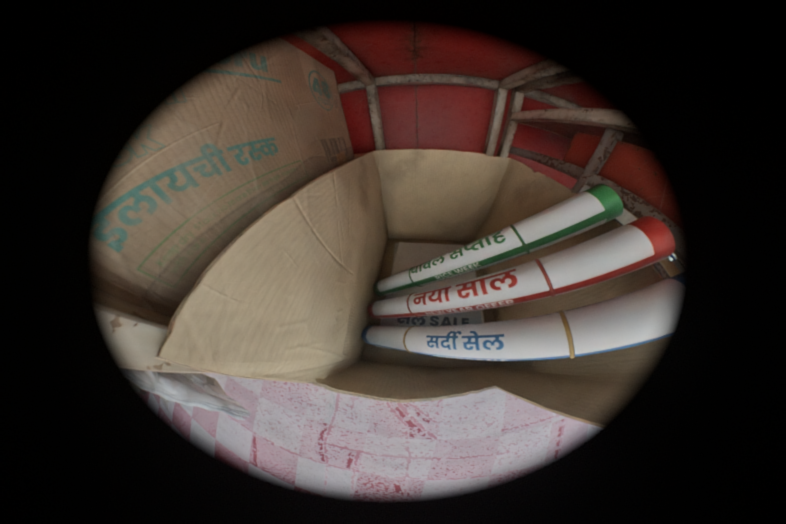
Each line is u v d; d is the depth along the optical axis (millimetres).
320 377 122
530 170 189
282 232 90
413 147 409
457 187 339
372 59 96
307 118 120
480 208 383
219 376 291
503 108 204
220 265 51
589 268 68
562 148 250
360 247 234
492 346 103
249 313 65
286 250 95
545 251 188
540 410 172
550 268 95
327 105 139
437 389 145
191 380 51
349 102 269
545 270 98
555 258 95
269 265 81
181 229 51
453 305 168
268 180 110
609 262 55
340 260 174
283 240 91
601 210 67
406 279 274
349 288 201
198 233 63
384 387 141
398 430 217
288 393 293
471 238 505
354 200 198
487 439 151
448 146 385
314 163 170
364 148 428
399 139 387
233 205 85
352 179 186
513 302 123
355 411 265
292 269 100
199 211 60
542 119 137
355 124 344
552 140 243
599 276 62
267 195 115
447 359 270
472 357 116
